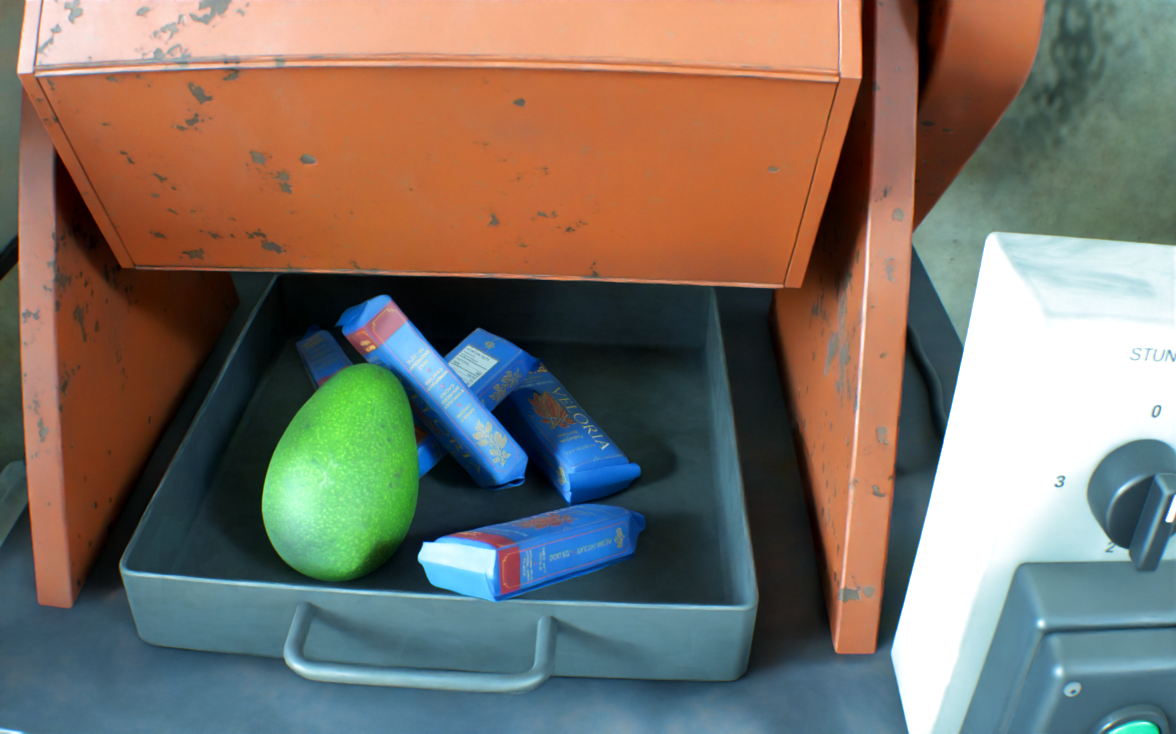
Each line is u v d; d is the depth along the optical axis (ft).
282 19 1.249
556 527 1.593
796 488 1.946
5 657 1.532
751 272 1.588
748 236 1.514
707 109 1.298
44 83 1.275
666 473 1.962
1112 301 1.114
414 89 1.288
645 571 1.746
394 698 1.522
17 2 2.103
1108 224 2.963
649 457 2.000
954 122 1.615
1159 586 1.181
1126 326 1.080
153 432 1.977
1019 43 1.429
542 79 1.267
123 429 1.838
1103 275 1.166
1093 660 1.089
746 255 1.553
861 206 1.553
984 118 1.592
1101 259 1.201
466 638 1.526
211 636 1.552
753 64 1.235
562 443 1.892
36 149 1.529
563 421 1.946
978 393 1.270
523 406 1.989
